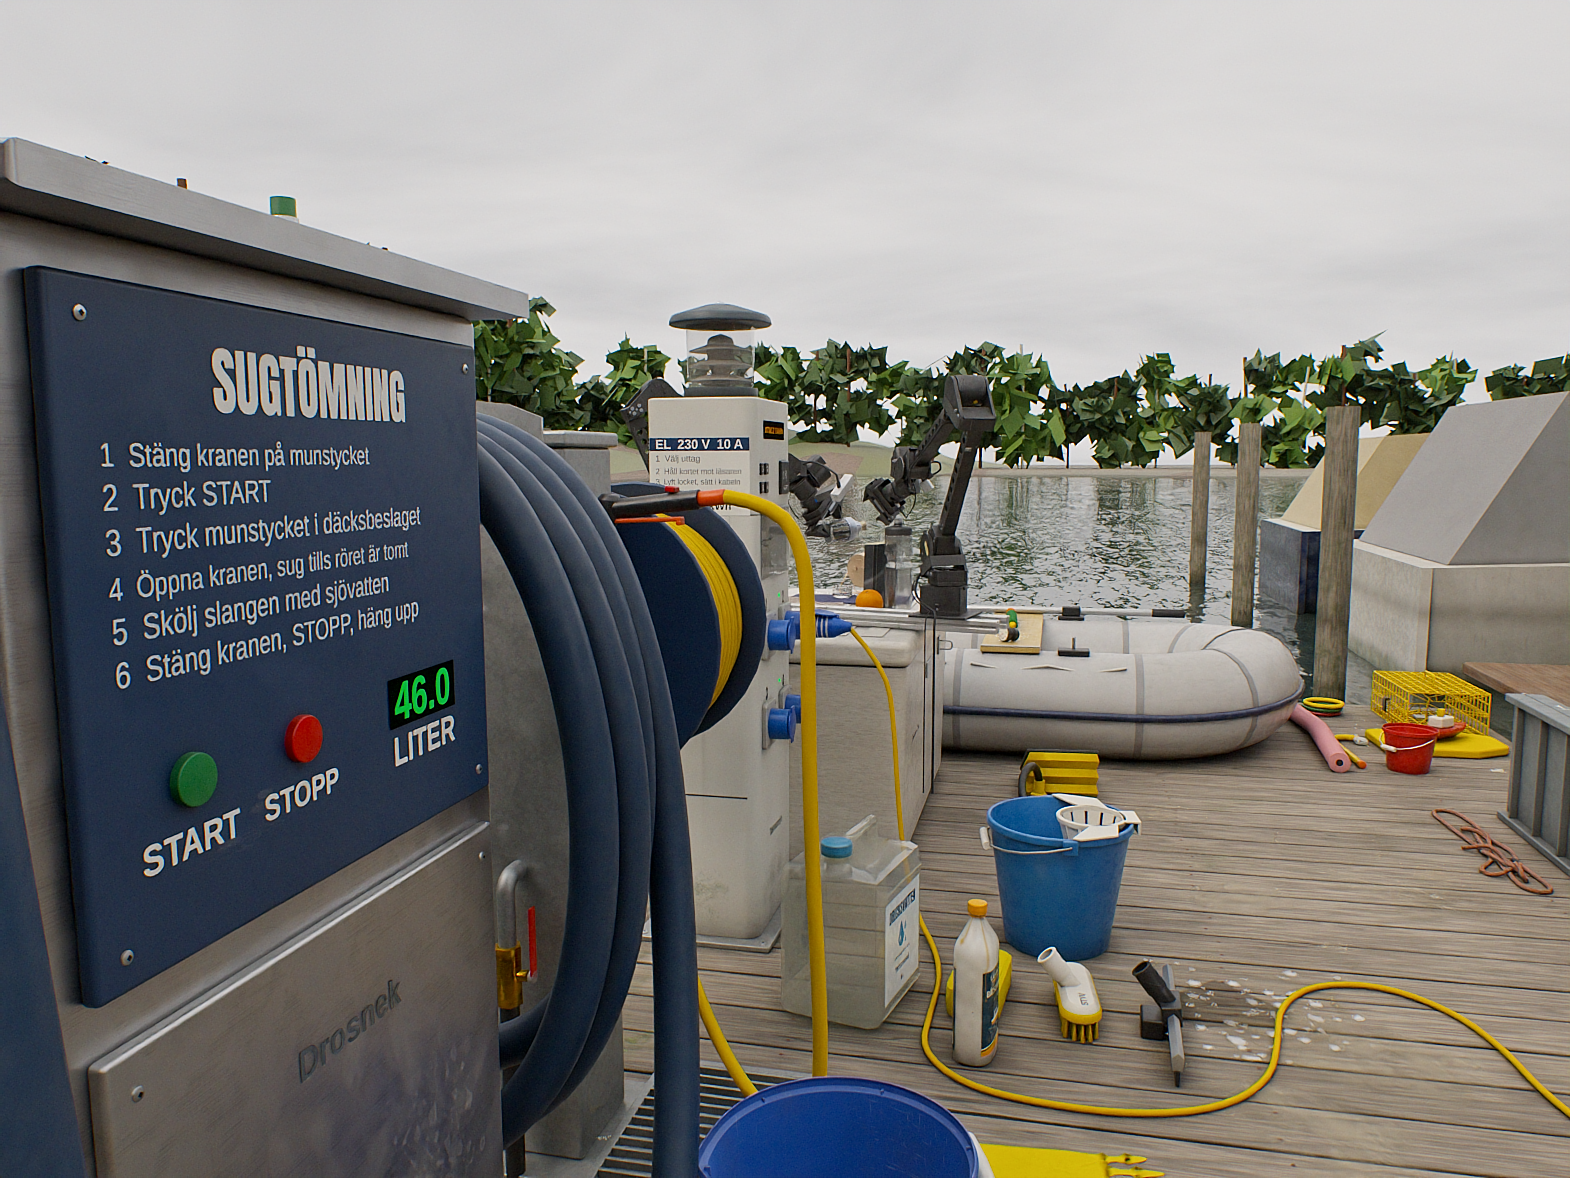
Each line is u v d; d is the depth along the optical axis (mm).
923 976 2134
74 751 552
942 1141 1225
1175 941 2282
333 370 740
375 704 795
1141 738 3511
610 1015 1104
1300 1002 2022
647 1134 1586
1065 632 4327
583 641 1016
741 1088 1590
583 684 1010
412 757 842
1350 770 3522
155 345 593
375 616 793
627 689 1063
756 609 1879
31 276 526
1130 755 3577
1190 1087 1753
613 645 1058
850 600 3219
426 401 850
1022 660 3648
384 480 800
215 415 637
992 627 2605
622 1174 1488
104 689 566
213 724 641
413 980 851
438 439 868
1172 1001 1897
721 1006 2022
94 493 558
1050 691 3562
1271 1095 1729
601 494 1478
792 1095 1283
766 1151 1265
